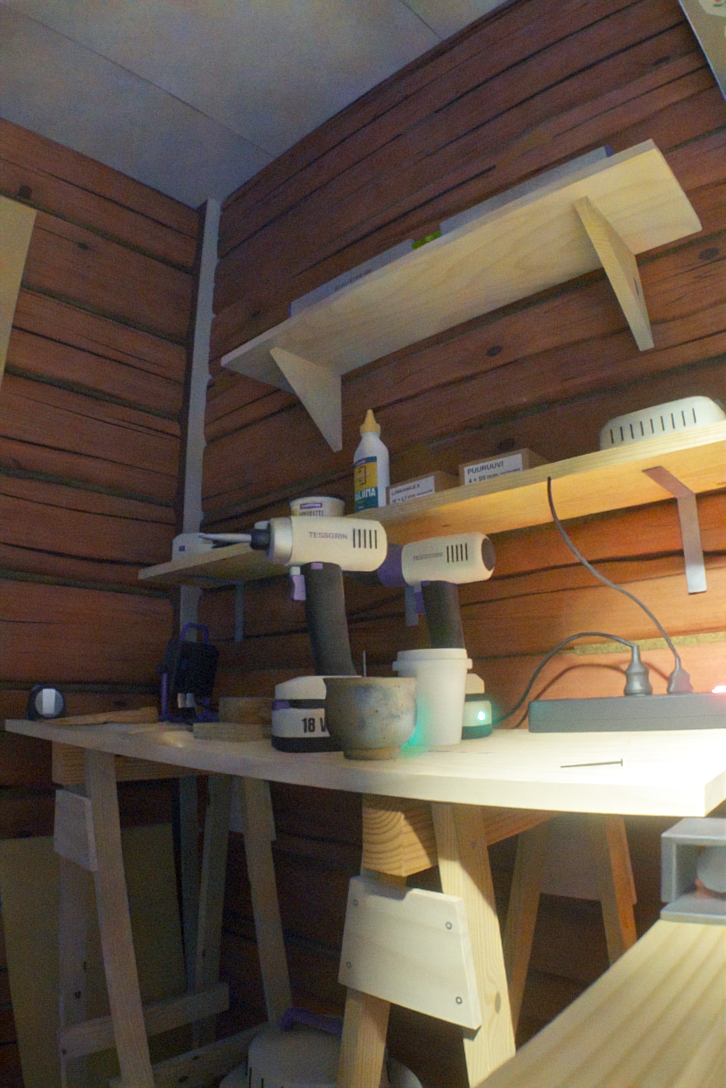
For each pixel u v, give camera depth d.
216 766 0.668
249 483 1.462
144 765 1.068
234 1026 1.254
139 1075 0.825
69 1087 0.956
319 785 0.564
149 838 1.348
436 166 1.212
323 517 0.749
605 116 0.954
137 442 1.529
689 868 0.122
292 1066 0.750
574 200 0.787
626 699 0.753
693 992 0.079
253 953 1.243
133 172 1.627
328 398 1.263
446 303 1.047
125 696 1.416
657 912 0.746
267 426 1.453
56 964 1.108
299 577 0.736
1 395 1.290
